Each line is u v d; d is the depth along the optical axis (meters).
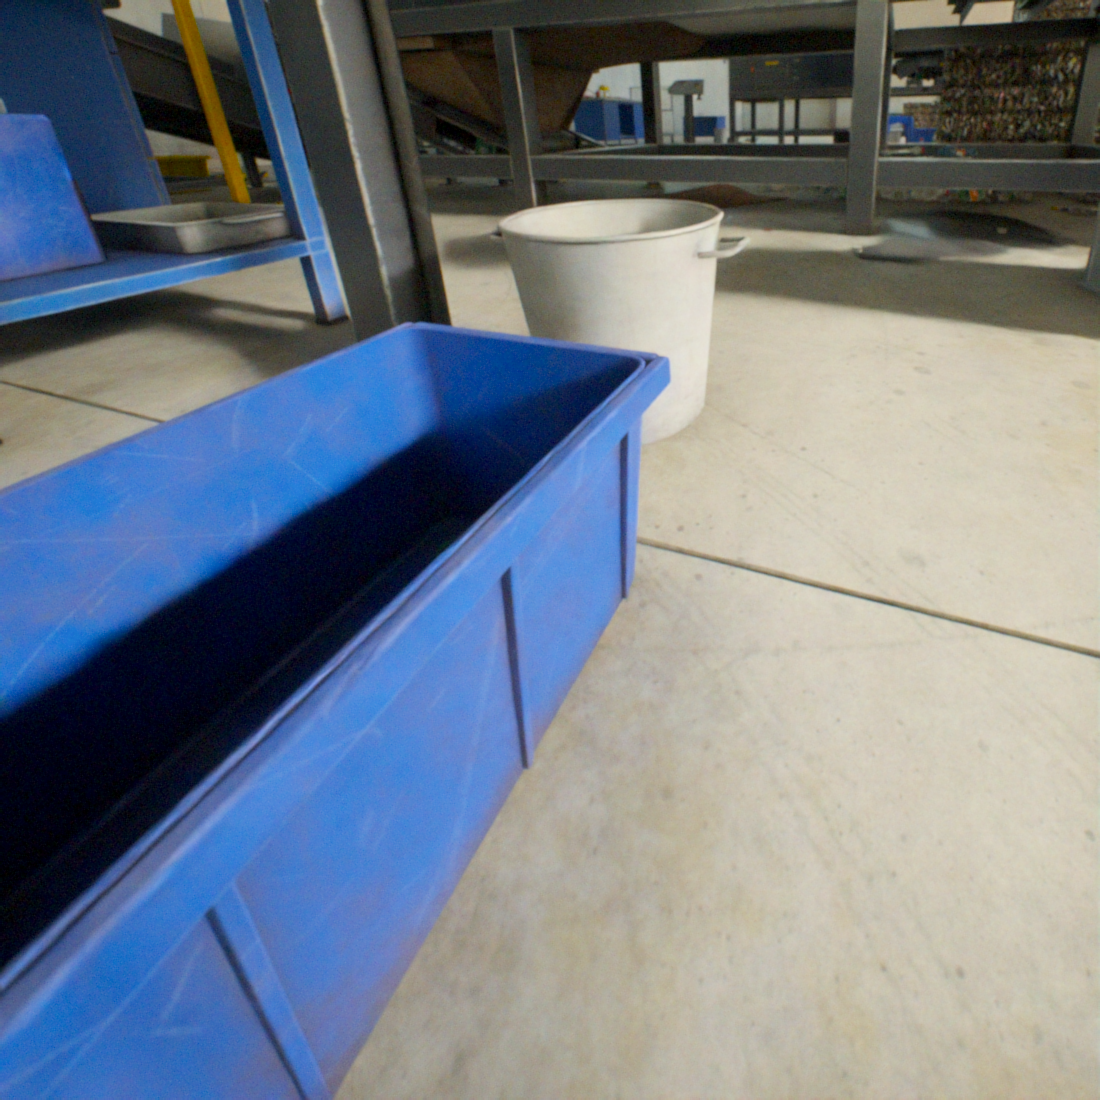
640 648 0.417
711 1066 0.232
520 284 0.629
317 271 1.070
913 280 1.366
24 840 0.287
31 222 0.808
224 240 0.974
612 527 0.409
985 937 0.268
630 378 0.400
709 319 0.717
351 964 0.220
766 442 0.684
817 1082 0.228
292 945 0.191
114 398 0.818
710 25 2.630
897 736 0.356
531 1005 0.249
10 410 0.786
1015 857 0.297
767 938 0.268
